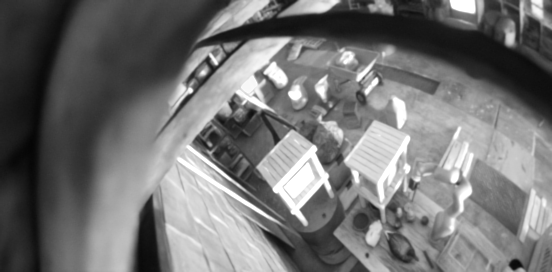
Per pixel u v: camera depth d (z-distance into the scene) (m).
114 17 0.106
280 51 6.876
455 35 0.159
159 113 0.164
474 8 2.312
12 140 0.066
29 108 0.081
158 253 0.550
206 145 3.784
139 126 0.159
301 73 5.272
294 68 5.626
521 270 0.619
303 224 1.973
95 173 0.150
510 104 1.695
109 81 0.127
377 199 1.529
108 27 0.107
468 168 1.983
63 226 0.144
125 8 0.107
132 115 0.151
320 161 2.183
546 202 0.952
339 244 2.222
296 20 0.439
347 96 3.890
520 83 0.085
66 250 0.153
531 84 0.073
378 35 0.239
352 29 0.279
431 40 0.177
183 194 1.090
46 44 0.073
